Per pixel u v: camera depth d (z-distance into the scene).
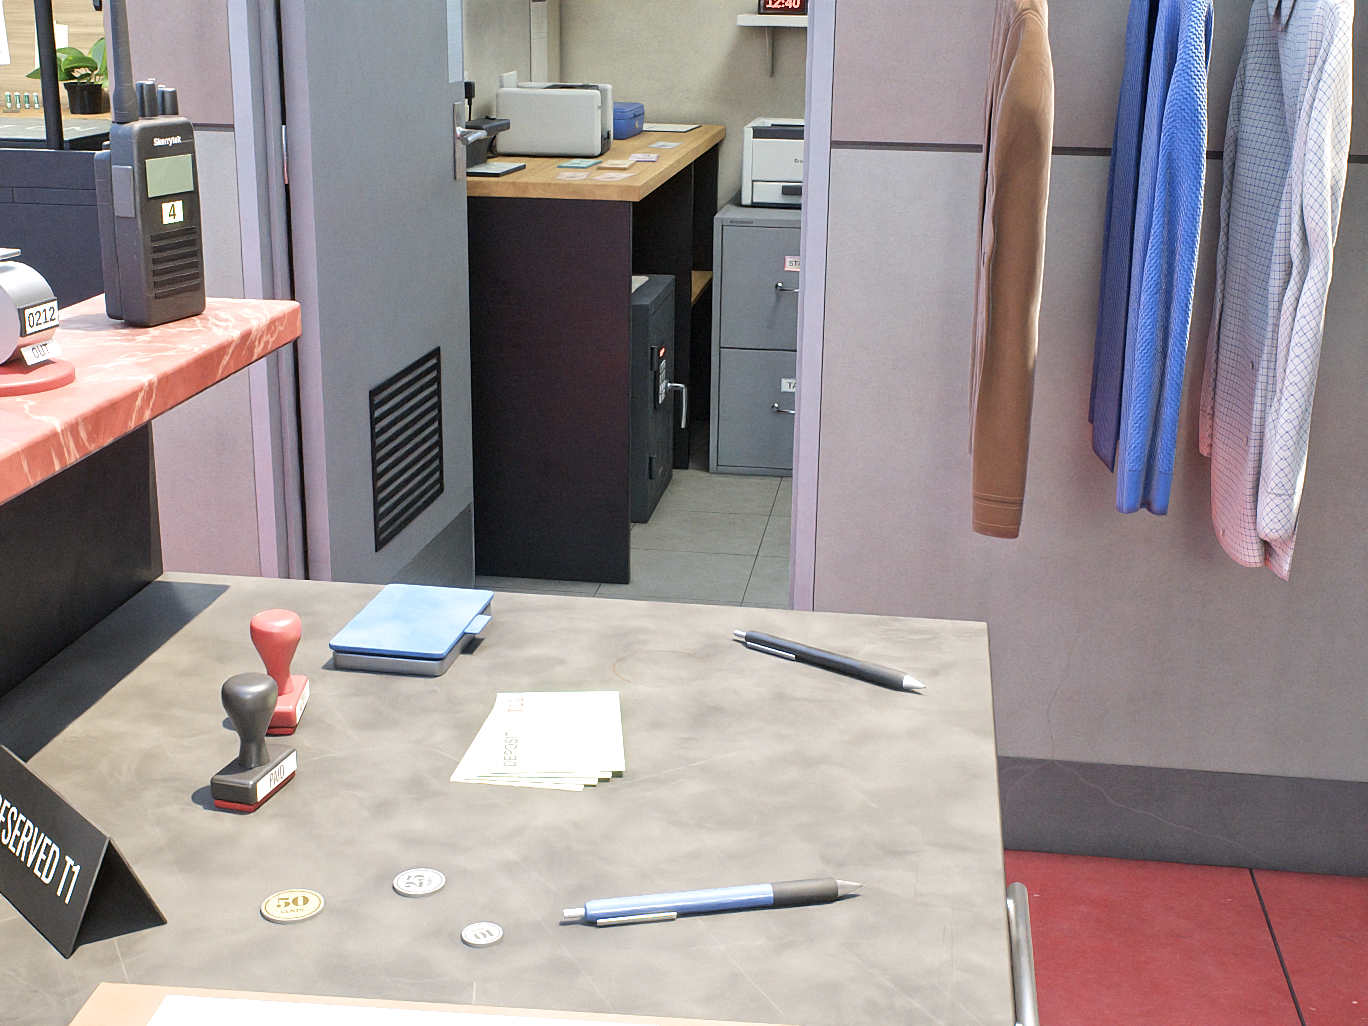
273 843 0.852
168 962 0.749
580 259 3.803
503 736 0.964
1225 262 2.360
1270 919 2.618
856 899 0.809
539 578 4.029
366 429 3.106
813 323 2.618
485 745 0.955
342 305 2.951
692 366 5.422
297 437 2.911
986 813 0.893
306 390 2.892
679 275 4.778
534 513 3.985
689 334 4.821
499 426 3.937
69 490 1.088
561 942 0.769
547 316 3.849
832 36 2.497
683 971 0.748
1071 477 2.631
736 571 4.102
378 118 3.065
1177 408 2.021
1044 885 2.706
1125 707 2.723
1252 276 2.217
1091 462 2.621
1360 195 2.460
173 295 1.080
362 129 2.991
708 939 0.773
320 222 2.831
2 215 3.320
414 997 0.726
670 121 5.257
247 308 1.132
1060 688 2.729
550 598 1.189
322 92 2.804
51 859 0.778
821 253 2.587
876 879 0.827
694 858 0.844
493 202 3.794
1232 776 2.728
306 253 2.824
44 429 0.834
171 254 1.073
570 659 1.085
